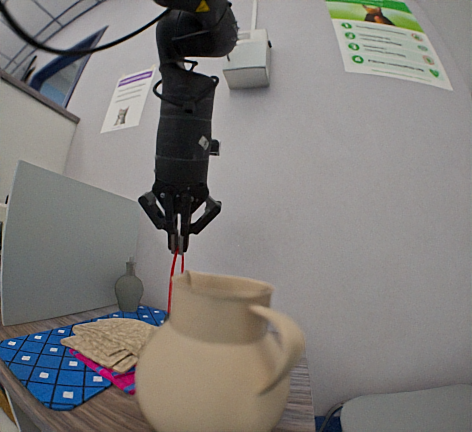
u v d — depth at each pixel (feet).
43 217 1.080
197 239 1.915
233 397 0.371
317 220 1.668
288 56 1.962
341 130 1.710
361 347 1.404
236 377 0.399
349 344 1.438
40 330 0.901
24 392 0.420
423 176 1.449
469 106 1.313
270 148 1.861
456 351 1.095
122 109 2.475
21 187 0.915
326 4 1.945
